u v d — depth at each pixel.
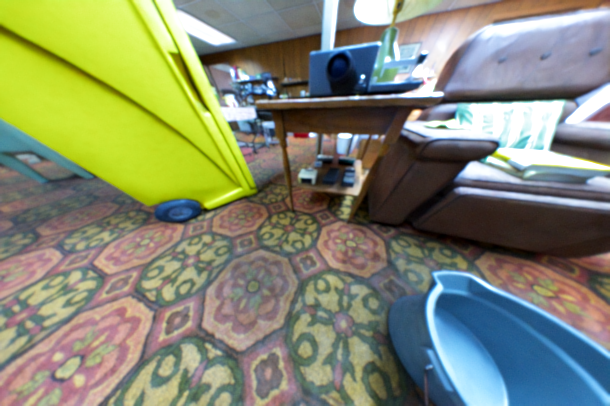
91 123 0.429
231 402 0.299
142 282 0.514
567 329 0.243
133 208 0.919
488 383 0.312
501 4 1.785
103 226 0.775
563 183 0.382
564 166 0.360
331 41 0.672
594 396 0.220
